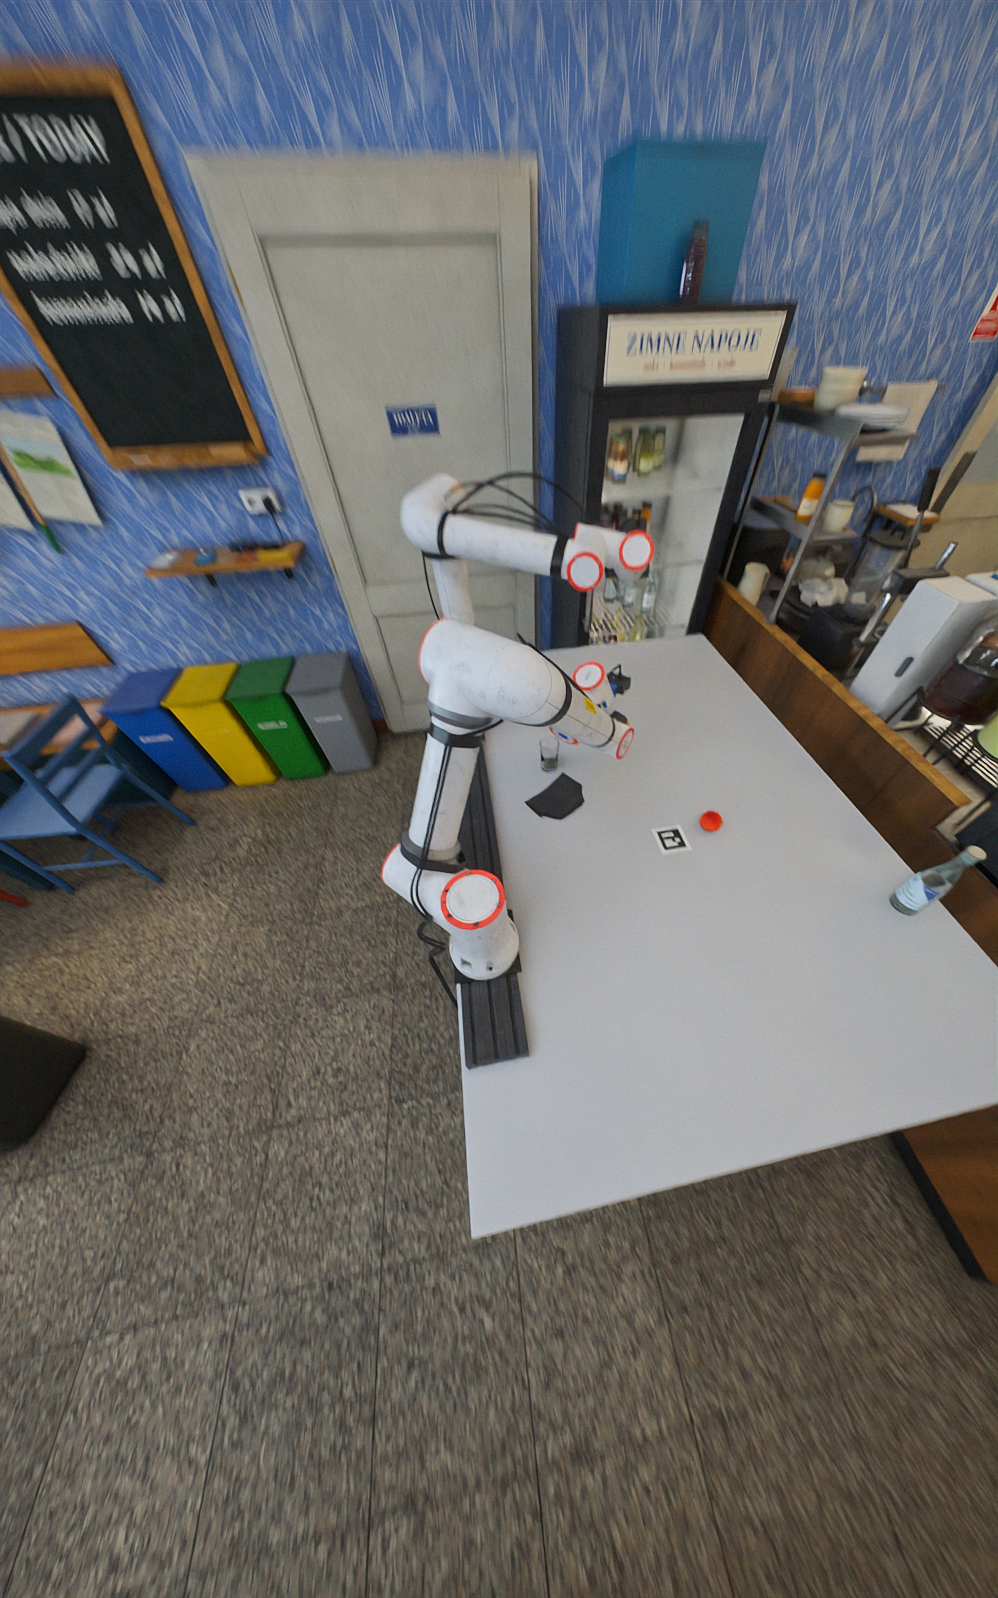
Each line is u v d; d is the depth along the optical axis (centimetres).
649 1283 121.0
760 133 134.6
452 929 74.1
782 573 219.9
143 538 185.0
